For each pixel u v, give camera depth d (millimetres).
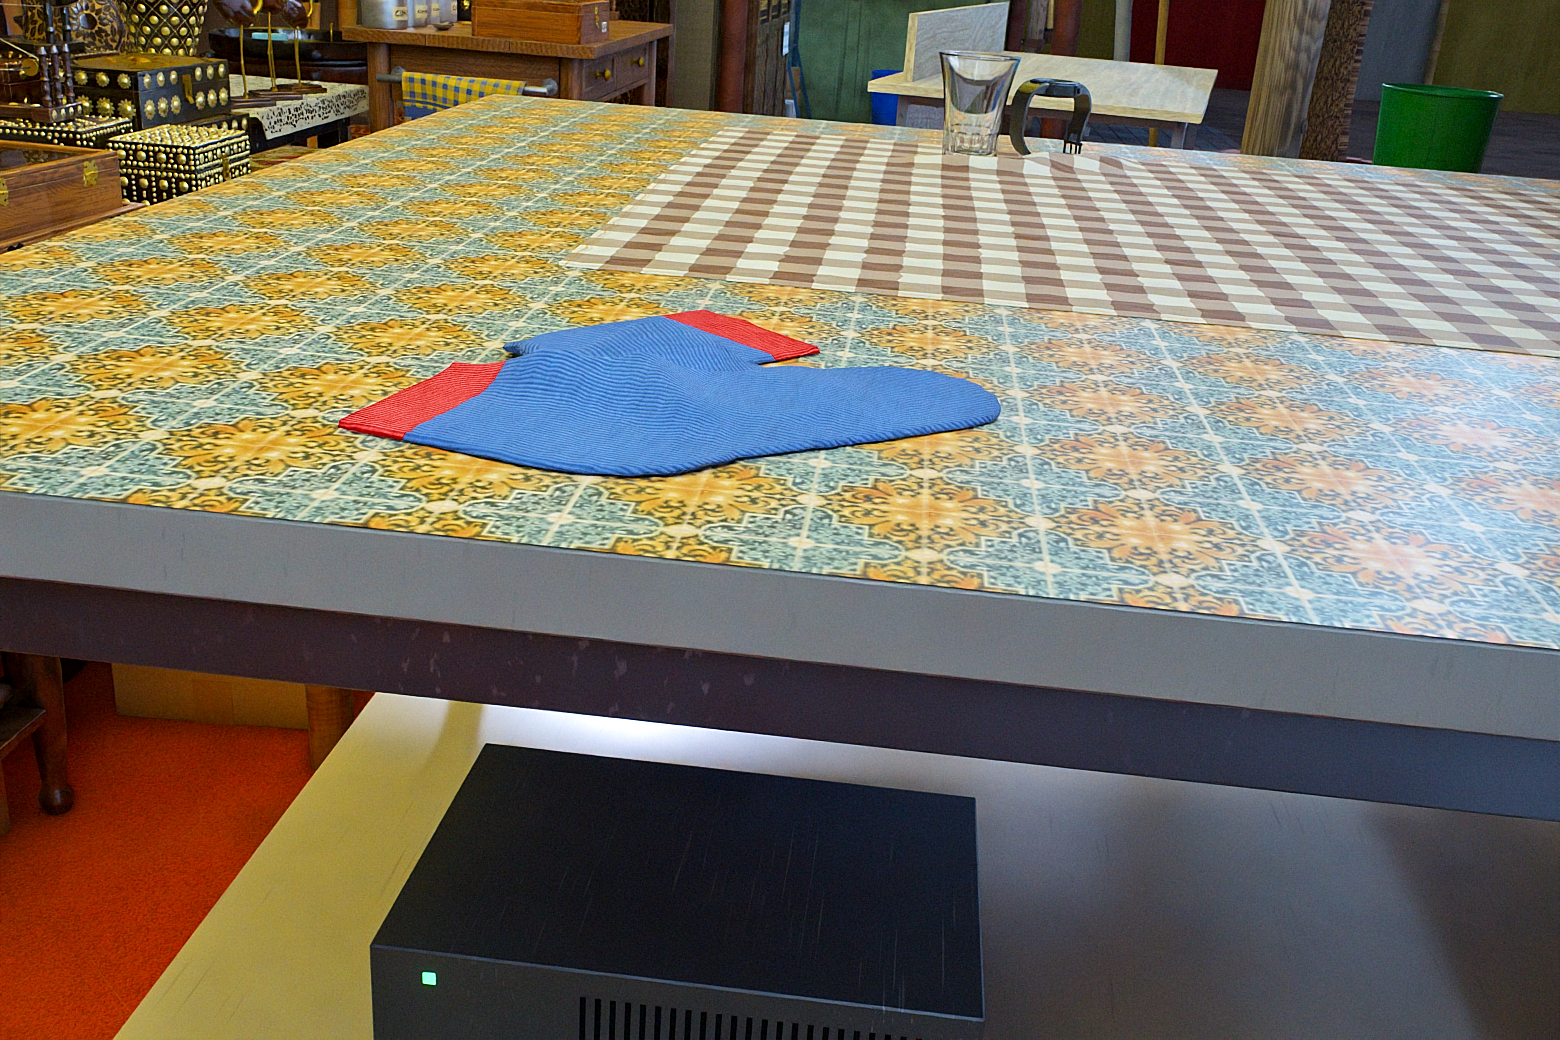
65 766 1632
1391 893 1275
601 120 1557
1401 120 5484
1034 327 822
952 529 527
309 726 1745
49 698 1587
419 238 933
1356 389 745
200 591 508
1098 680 487
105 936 1457
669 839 1098
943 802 1171
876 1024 945
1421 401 732
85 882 1534
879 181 1284
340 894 1175
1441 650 471
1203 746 503
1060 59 3479
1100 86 2814
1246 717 497
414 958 963
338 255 872
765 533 512
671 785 1167
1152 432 653
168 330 698
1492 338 871
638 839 1095
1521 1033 1116
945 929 1020
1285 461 627
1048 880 1259
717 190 1180
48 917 1478
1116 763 508
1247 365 776
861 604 485
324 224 954
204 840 1616
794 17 8113
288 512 500
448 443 567
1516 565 532
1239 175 1486
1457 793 499
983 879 1254
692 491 545
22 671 1571
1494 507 590
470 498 524
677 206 1100
